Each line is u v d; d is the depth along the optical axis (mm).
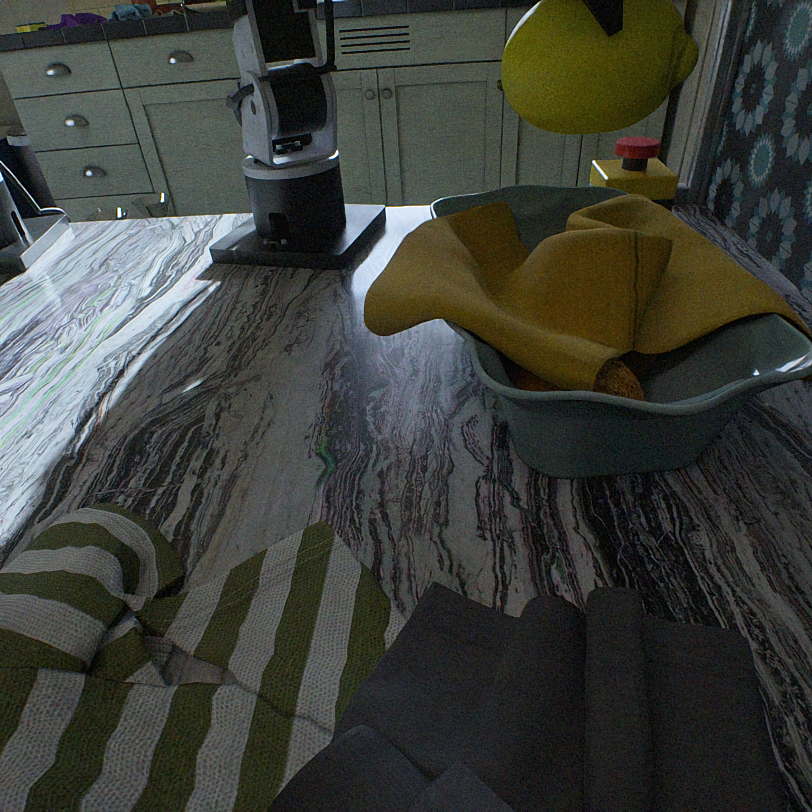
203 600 238
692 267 319
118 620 227
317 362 390
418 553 255
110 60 1929
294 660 214
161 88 1983
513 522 266
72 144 2111
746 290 285
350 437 323
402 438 320
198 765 182
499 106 1984
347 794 162
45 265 575
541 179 2144
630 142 521
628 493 276
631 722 176
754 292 281
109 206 2260
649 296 307
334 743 171
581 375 237
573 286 328
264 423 338
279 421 339
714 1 1675
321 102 475
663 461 276
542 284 350
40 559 241
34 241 593
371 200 2220
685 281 317
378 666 206
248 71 456
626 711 179
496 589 237
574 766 177
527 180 2149
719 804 163
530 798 165
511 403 262
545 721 182
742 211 520
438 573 246
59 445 333
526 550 253
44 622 199
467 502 278
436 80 1940
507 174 2130
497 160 2100
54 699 182
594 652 197
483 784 162
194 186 2208
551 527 262
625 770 166
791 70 435
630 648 195
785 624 215
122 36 1863
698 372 298
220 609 234
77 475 311
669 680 197
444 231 376
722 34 508
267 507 283
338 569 248
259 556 254
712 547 247
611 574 240
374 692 198
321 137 526
